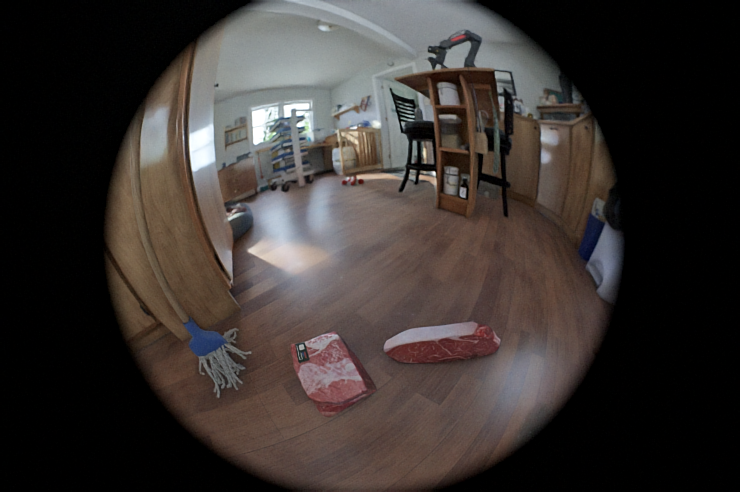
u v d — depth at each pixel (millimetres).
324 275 531
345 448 79
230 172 1876
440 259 541
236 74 728
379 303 415
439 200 934
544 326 165
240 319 347
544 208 786
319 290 472
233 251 722
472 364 203
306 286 488
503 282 377
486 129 634
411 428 112
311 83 2142
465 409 113
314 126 2976
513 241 555
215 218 395
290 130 1630
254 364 229
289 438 79
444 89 503
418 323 343
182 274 207
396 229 762
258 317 367
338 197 1332
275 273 549
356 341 320
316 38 663
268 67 984
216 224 393
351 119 2821
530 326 199
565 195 429
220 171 1715
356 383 187
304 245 711
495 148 574
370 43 922
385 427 124
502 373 143
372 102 2248
